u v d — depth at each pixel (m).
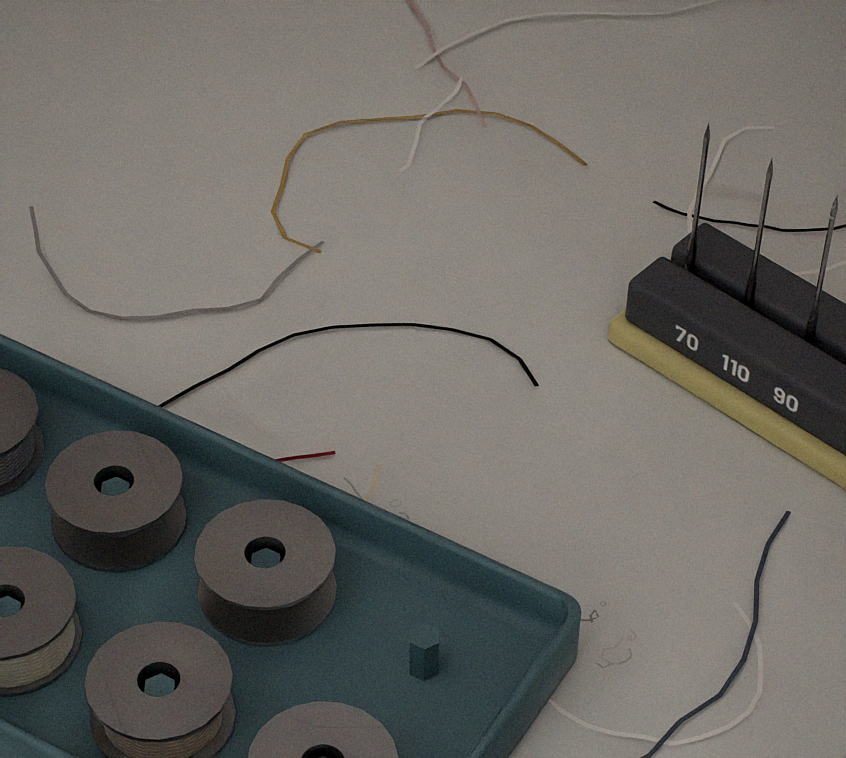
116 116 0.426
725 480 0.366
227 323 0.390
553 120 0.424
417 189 0.412
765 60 0.435
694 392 0.377
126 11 0.446
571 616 0.333
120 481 0.352
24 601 0.337
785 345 0.366
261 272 0.398
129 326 0.390
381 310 0.392
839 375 0.362
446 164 0.416
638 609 0.350
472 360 0.384
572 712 0.337
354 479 0.367
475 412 0.376
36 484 0.362
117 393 0.363
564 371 0.382
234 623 0.342
